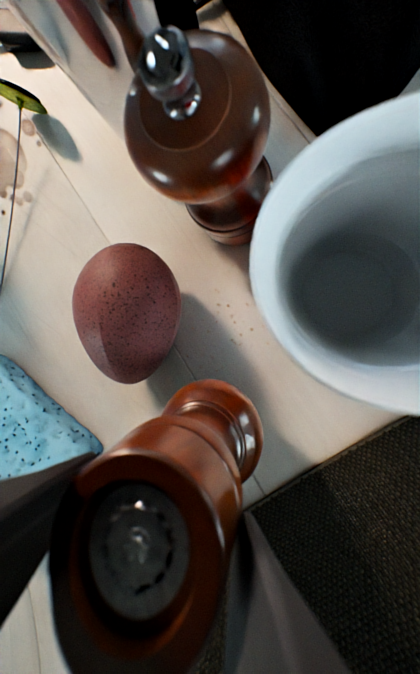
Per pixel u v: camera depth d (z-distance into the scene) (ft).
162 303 0.580
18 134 0.793
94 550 0.325
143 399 0.733
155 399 0.726
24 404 0.713
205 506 0.294
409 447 0.602
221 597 0.291
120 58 0.482
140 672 0.301
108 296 0.550
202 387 0.566
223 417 0.516
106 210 0.780
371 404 0.297
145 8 0.457
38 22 0.450
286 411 0.660
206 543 0.293
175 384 0.717
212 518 0.293
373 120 0.319
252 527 0.351
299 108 0.662
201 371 0.705
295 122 0.686
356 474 0.619
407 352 0.431
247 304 0.689
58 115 0.821
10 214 0.811
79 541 0.329
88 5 0.425
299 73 0.613
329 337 0.568
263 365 0.675
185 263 0.727
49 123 0.826
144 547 0.312
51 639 0.747
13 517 0.259
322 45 0.627
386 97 0.610
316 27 0.620
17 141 0.841
